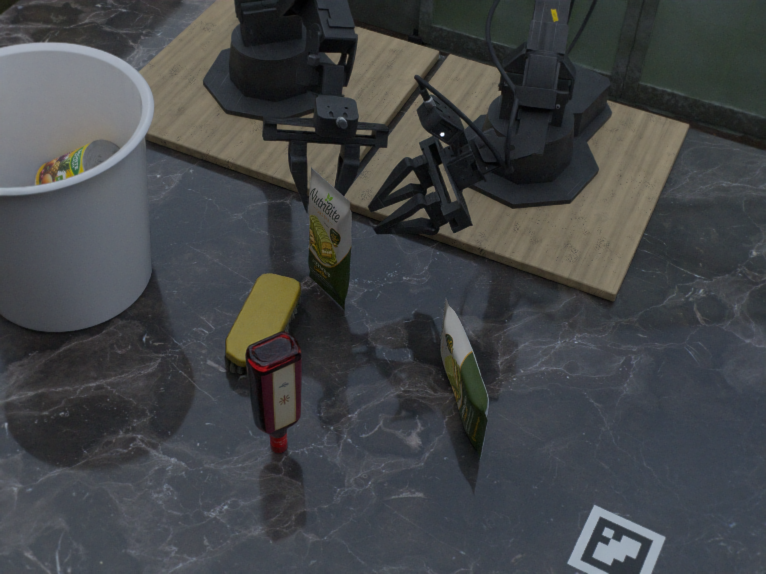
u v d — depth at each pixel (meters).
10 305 1.304
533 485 1.204
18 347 1.315
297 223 1.485
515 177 1.512
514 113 1.223
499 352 1.337
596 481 1.211
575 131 1.591
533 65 1.224
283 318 1.313
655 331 1.370
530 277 1.429
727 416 1.281
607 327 1.372
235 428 1.243
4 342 1.319
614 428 1.262
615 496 1.198
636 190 1.533
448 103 1.196
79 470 1.196
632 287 1.423
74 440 1.224
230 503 1.174
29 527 1.145
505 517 1.174
